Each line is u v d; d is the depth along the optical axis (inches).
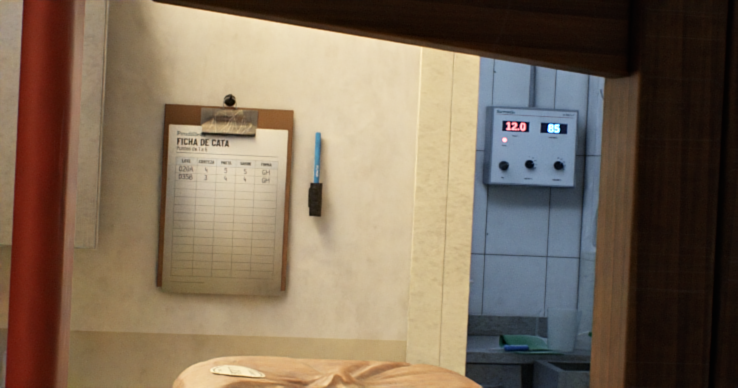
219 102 115.76
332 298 117.27
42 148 2.52
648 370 32.57
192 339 115.84
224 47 115.73
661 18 32.45
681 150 32.57
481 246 249.41
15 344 2.52
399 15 32.26
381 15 32.21
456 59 118.00
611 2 32.90
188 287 115.24
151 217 115.22
